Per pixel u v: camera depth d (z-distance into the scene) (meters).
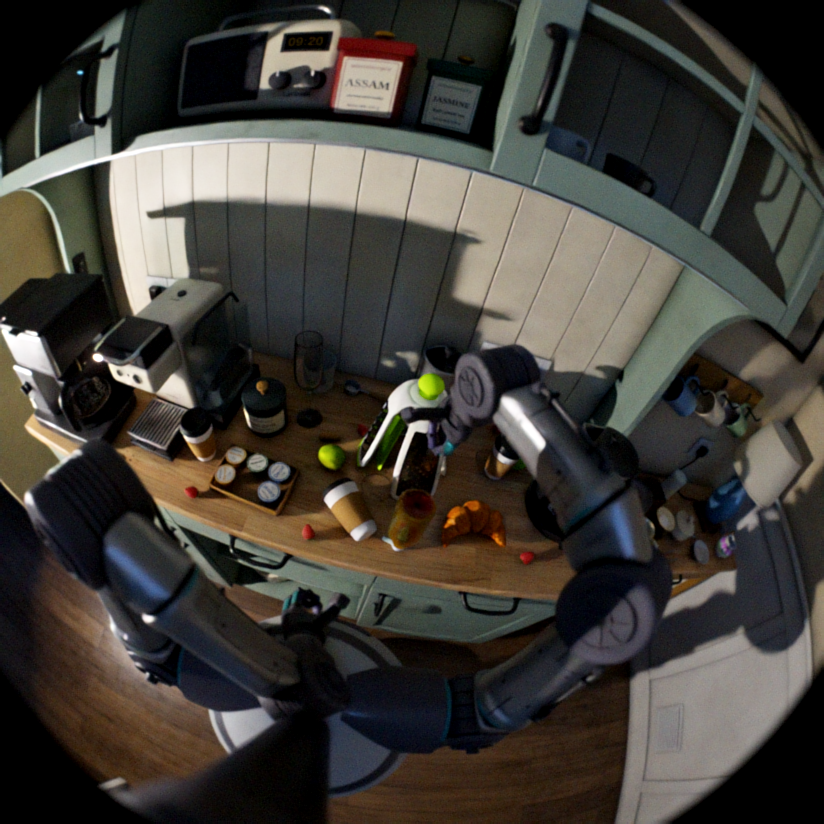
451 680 0.326
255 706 0.236
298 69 0.280
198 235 0.653
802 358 0.571
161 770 0.544
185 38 0.226
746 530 0.871
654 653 1.095
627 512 0.209
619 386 0.764
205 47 0.229
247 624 0.210
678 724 0.700
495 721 0.242
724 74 0.155
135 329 0.482
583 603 0.203
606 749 0.877
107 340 0.451
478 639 1.118
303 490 0.651
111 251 0.678
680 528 0.813
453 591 0.682
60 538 0.120
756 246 0.334
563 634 0.212
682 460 0.987
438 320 0.752
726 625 0.777
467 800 0.735
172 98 0.297
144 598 0.148
